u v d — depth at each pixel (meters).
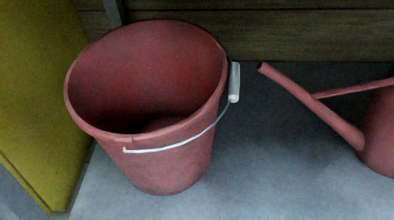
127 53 0.713
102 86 0.689
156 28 0.699
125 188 0.717
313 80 0.895
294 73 0.919
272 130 0.793
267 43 0.939
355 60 0.950
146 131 0.812
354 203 0.659
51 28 0.794
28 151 0.717
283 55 0.963
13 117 0.669
